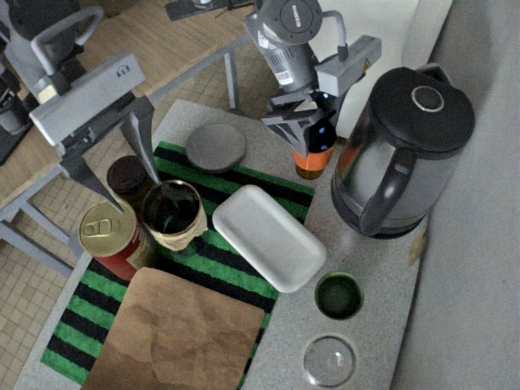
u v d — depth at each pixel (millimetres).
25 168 623
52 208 1438
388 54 1017
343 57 359
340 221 563
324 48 1093
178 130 654
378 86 402
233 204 563
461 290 362
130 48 768
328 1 944
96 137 314
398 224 498
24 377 452
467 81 568
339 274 476
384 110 384
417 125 370
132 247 444
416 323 467
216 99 1691
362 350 471
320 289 477
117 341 476
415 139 366
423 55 969
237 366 461
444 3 810
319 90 413
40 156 635
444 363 334
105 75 256
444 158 377
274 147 631
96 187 351
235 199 566
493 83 438
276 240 536
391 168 357
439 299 417
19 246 691
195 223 464
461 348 311
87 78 254
